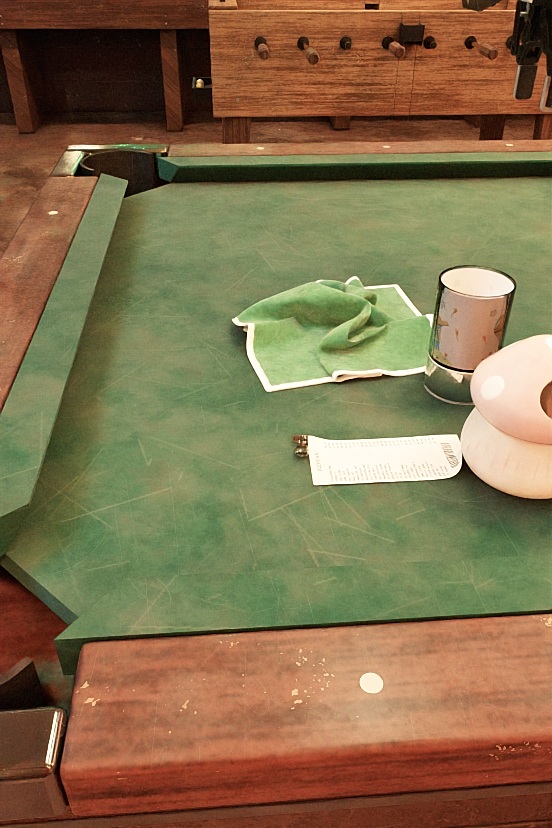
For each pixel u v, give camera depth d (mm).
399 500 620
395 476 645
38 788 385
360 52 2508
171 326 875
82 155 1334
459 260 1048
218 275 999
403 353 809
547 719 408
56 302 838
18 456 603
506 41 2522
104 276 993
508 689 424
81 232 1020
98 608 473
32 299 841
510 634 456
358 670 434
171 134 4567
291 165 1311
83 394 751
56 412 658
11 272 903
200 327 874
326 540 580
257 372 786
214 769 389
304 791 411
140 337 852
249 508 610
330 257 1054
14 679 429
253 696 419
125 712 410
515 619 466
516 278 998
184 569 553
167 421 713
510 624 463
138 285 970
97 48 4827
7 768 382
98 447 678
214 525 593
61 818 446
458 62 2553
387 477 644
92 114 4994
